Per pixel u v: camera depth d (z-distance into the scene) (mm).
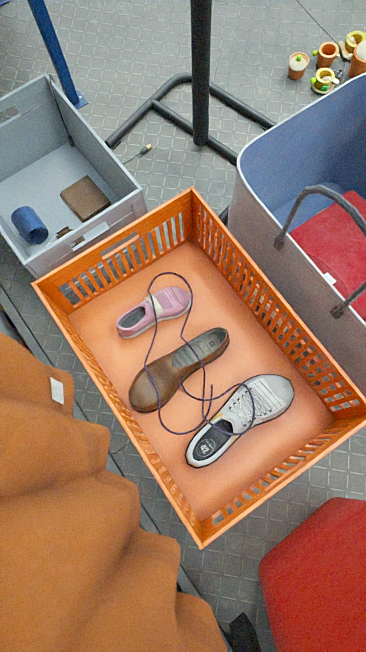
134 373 994
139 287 1054
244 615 845
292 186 1084
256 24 1296
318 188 594
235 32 1290
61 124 1115
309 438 946
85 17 1313
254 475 926
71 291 1058
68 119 1049
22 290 1070
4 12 1316
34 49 1283
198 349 982
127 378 991
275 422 957
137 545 418
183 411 967
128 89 1239
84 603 242
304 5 1308
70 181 1142
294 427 953
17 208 1122
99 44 1286
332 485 929
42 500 276
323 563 625
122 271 1080
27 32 1299
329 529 739
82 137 1041
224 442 915
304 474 937
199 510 909
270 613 628
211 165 1163
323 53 1238
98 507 298
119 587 293
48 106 1048
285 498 924
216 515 889
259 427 954
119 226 960
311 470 939
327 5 1305
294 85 1232
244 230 921
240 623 824
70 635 213
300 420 957
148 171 1161
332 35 1277
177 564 403
